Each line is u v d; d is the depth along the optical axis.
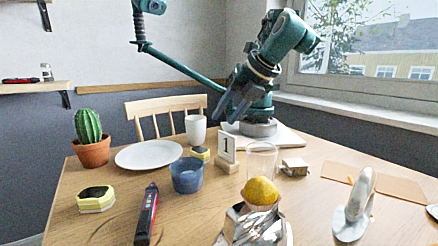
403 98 0.740
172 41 1.193
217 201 0.400
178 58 1.240
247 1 1.144
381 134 0.691
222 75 1.452
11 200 0.961
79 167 0.525
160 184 0.454
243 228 0.279
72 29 0.926
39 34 0.869
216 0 1.278
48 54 0.903
